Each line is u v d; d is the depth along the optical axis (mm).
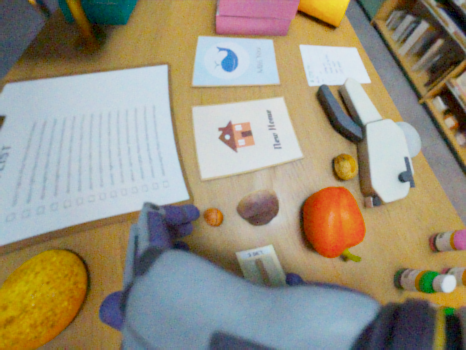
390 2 2079
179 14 307
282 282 126
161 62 230
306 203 202
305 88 366
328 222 168
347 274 166
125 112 148
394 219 258
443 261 219
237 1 311
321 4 482
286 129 289
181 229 75
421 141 1414
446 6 1724
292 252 164
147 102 180
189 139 196
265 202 174
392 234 237
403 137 344
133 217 81
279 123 290
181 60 259
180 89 231
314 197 197
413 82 1750
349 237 164
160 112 187
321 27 515
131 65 191
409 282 156
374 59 1841
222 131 231
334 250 147
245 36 371
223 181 188
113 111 134
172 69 240
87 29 134
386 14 2200
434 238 241
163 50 246
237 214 168
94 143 92
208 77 270
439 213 294
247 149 235
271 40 397
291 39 434
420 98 1745
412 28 2014
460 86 1464
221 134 227
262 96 309
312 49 445
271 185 220
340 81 422
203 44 301
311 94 364
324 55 451
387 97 457
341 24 568
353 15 2193
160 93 202
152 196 113
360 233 173
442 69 1618
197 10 340
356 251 198
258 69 336
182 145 184
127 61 189
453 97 1855
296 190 232
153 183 124
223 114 248
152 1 280
